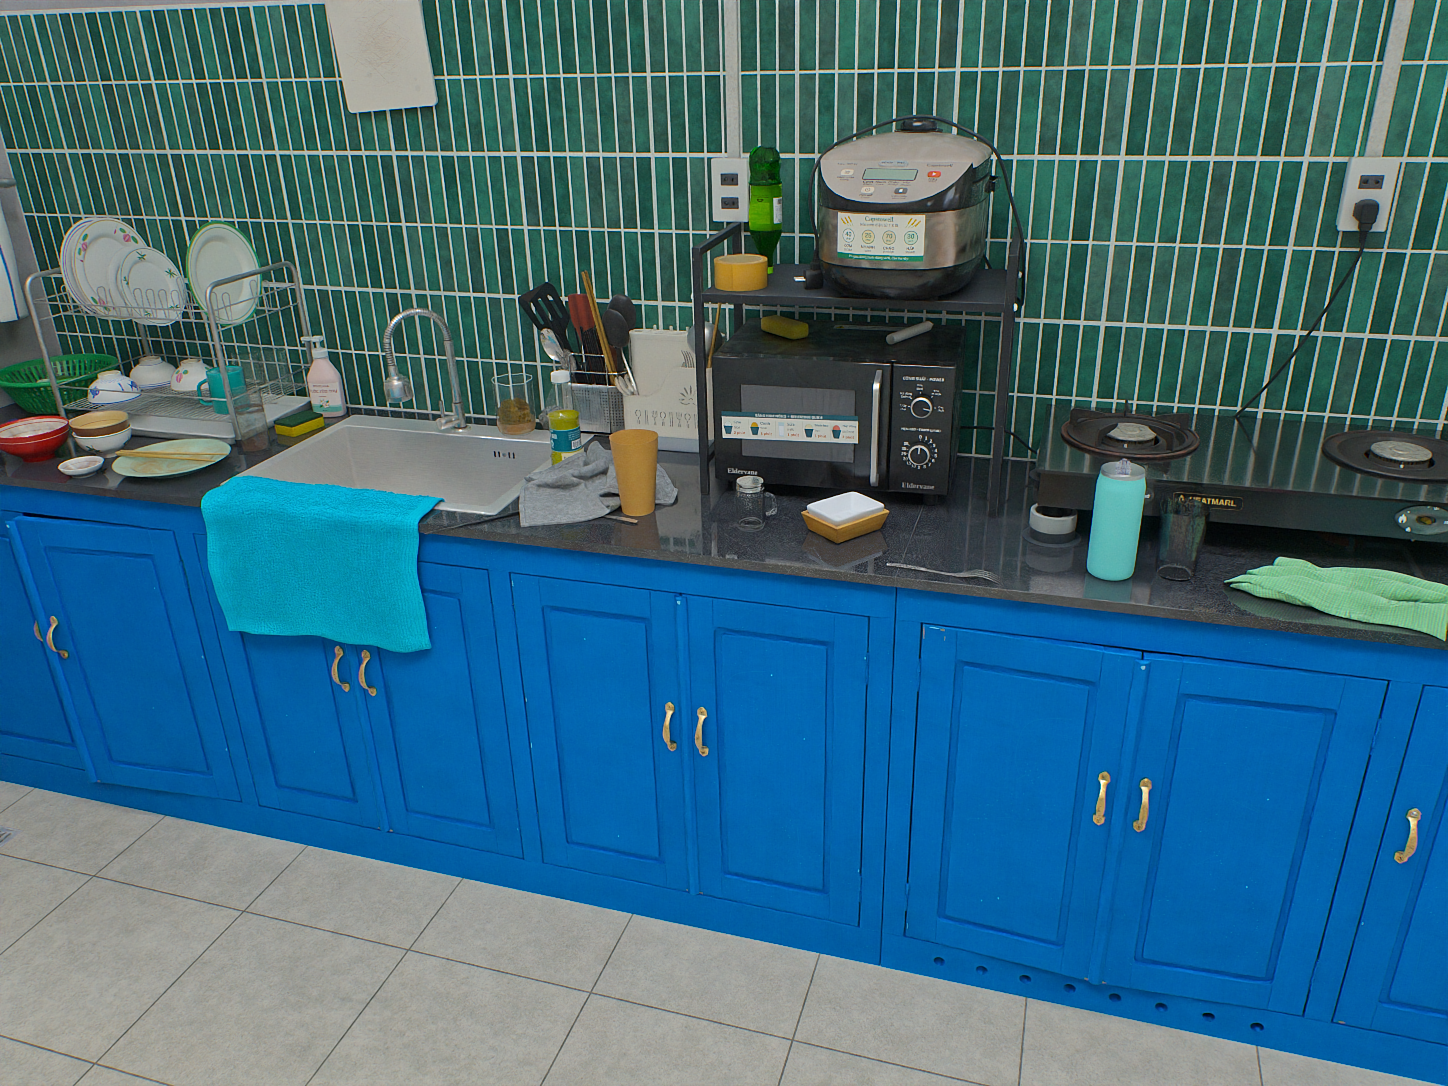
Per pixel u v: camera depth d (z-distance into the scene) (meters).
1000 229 2.123
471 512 2.104
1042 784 1.899
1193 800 1.824
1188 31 1.903
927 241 1.797
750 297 1.975
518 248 2.436
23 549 2.395
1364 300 1.988
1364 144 1.893
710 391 2.318
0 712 2.703
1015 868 1.987
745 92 2.161
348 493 2.184
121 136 2.624
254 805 2.556
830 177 1.851
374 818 2.453
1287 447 1.945
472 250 2.471
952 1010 2.084
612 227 2.352
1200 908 1.905
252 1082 1.976
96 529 2.329
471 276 2.498
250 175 2.563
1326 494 1.755
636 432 2.084
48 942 2.297
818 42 2.087
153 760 2.578
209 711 2.470
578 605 2.053
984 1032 2.037
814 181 2.190
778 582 1.906
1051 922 2.006
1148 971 1.983
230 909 2.373
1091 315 2.136
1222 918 1.903
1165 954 1.961
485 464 2.522
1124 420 2.097
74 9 2.527
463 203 2.432
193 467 2.309
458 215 2.447
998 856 1.990
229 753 2.512
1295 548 1.878
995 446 1.970
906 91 2.074
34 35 2.584
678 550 1.929
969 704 1.887
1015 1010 2.081
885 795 2.018
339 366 2.702
